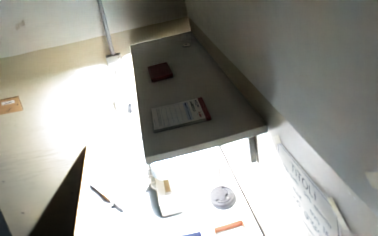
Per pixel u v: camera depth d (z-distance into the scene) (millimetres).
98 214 1051
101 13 1391
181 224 946
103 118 1512
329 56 388
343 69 362
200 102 816
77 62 1445
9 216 1578
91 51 1442
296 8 452
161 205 971
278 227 730
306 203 535
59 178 1558
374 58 303
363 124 340
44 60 1428
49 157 1528
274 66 580
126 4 1416
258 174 821
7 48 1401
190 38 1353
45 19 1393
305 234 570
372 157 334
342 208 418
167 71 1047
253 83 724
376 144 323
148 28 1447
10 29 1386
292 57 497
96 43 1437
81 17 1408
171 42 1355
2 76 1424
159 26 1450
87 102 1488
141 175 1216
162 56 1219
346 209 409
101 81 1474
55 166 1541
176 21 1453
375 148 326
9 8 1368
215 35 1005
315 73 432
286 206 646
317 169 473
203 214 966
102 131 1525
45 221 1605
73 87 1467
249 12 656
